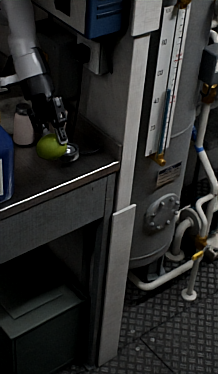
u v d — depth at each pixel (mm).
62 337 2081
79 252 2065
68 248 2118
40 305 1996
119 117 1625
